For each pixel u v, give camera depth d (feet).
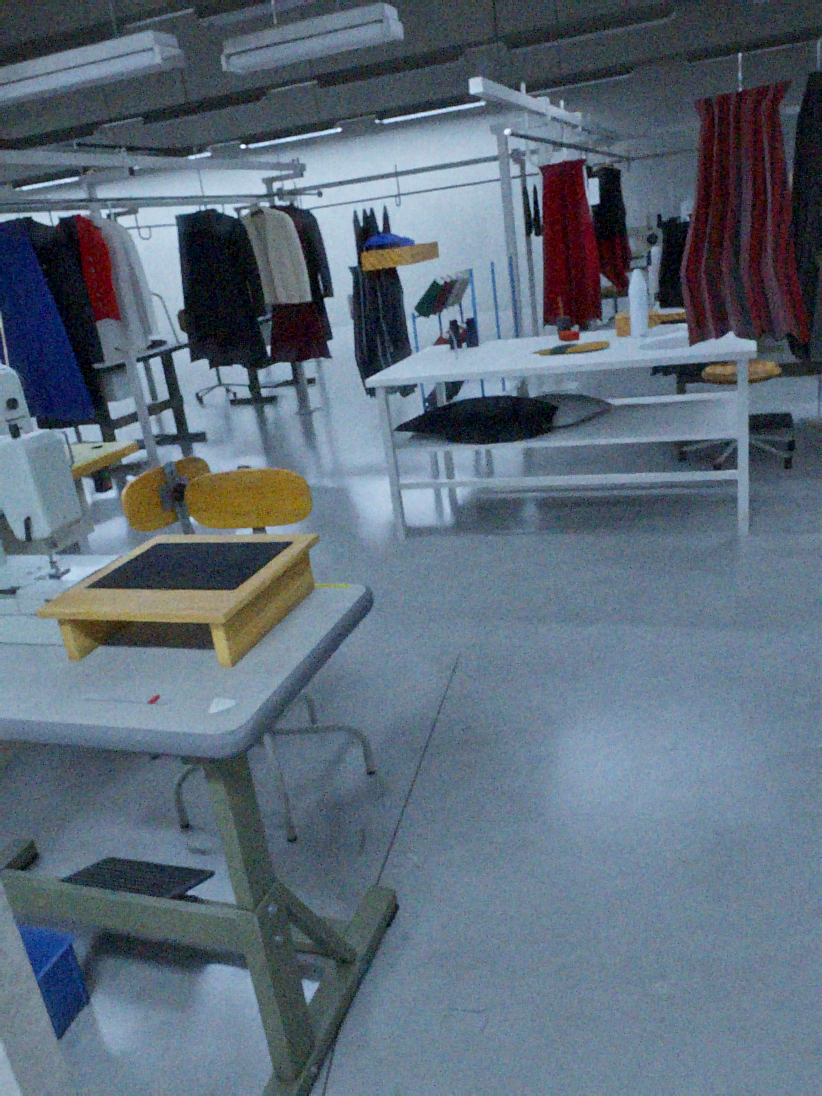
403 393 17.952
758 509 13.239
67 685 4.702
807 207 9.053
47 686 4.723
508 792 7.554
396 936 6.181
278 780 7.258
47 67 10.568
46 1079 2.477
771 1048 5.015
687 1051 5.065
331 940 5.470
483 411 13.289
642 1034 5.206
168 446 23.650
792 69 38.387
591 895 6.304
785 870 6.286
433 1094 5.021
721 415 12.963
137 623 5.390
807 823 6.710
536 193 30.535
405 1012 5.571
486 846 6.942
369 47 43.579
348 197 46.596
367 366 18.219
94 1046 5.638
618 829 6.927
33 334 13.796
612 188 23.276
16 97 10.931
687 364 16.819
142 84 47.960
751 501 13.610
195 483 7.900
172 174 49.282
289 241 20.587
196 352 19.467
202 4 19.266
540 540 13.213
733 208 9.031
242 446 22.399
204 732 4.049
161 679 4.622
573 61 40.961
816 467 14.757
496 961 5.858
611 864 6.572
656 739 8.002
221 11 18.954
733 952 5.675
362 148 45.451
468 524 14.343
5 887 5.399
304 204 47.492
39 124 50.774
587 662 9.512
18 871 7.137
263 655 4.733
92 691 4.596
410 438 14.215
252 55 10.890
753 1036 5.100
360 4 43.001
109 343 15.977
